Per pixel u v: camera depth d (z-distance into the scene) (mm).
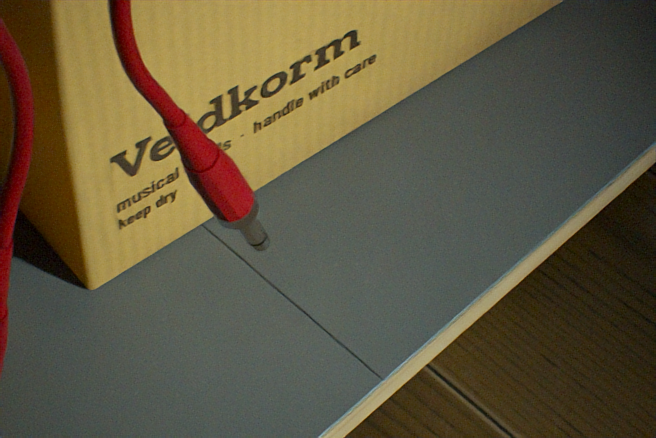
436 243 825
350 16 783
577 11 900
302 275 814
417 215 833
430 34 837
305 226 829
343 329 800
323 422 775
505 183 843
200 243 823
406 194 839
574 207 836
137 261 813
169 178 781
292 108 804
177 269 815
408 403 883
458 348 900
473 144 855
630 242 935
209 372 787
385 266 818
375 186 841
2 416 774
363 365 790
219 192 523
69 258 804
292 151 832
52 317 801
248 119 789
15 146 448
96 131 727
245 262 818
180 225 815
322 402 780
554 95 871
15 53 422
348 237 826
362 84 829
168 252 820
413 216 832
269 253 820
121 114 730
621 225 941
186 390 782
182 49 725
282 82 785
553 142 856
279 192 838
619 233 938
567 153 853
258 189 839
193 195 804
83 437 769
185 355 791
